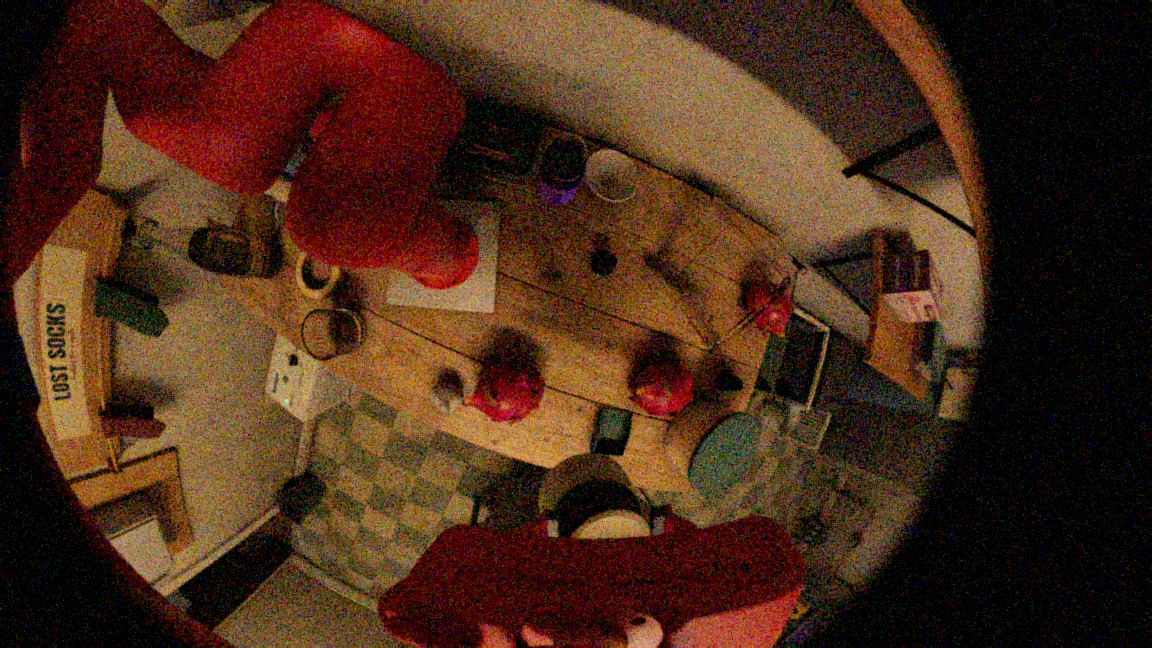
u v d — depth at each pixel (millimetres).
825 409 532
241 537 608
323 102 165
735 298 415
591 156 430
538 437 409
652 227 447
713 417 315
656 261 438
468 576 82
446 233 293
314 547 1138
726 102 262
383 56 145
